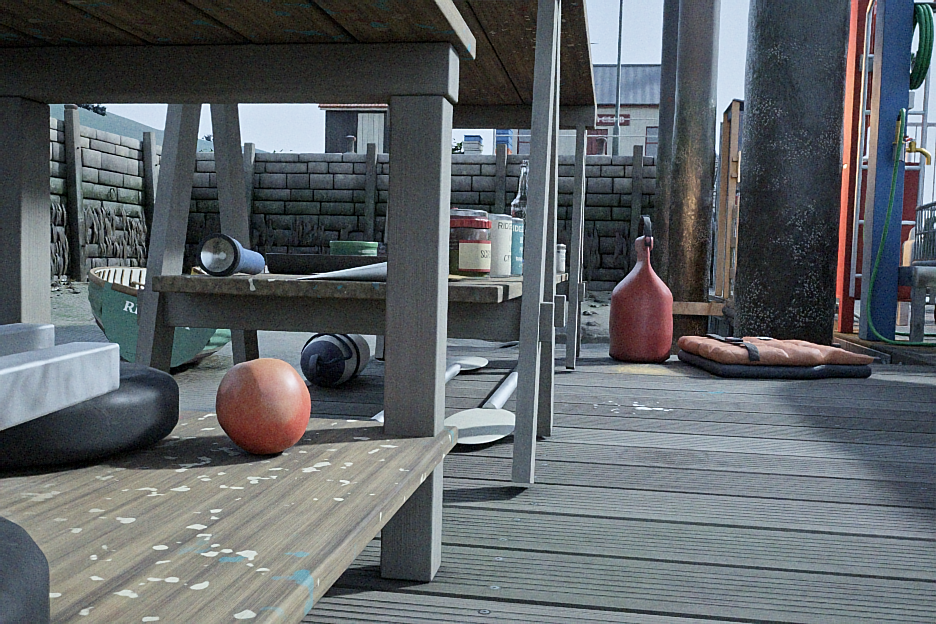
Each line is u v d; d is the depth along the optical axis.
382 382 2.242
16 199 0.900
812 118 3.783
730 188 9.151
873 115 4.049
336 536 0.537
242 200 1.581
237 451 0.762
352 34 0.810
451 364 2.392
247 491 0.634
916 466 1.431
